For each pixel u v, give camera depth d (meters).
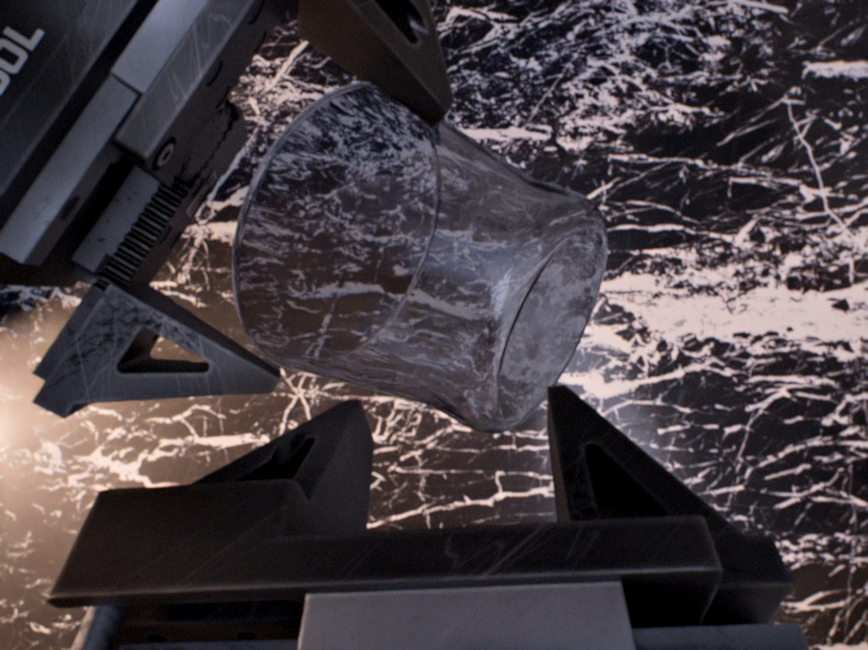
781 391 0.441
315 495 0.096
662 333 0.454
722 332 0.449
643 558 0.072
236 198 0.502
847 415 0.435
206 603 0.086
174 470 0.494
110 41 0.114
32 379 0.514
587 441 0.116
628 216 0.463
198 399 0.495
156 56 0.118
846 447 0.434
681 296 0.454
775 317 0.445
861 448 0.432
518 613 0.072
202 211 0.505
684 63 0.465
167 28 0.118
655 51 0.468
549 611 0.072
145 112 0.115
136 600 0.079
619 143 0.467
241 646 0.079
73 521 0.502
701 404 0.447
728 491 0.441
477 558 0.075
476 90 0.483
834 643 0.426
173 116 0.117
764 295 0.447
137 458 0.498
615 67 0.471
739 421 0.443
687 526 0.074
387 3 0.153
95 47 0.113
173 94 0.116
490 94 0.482
